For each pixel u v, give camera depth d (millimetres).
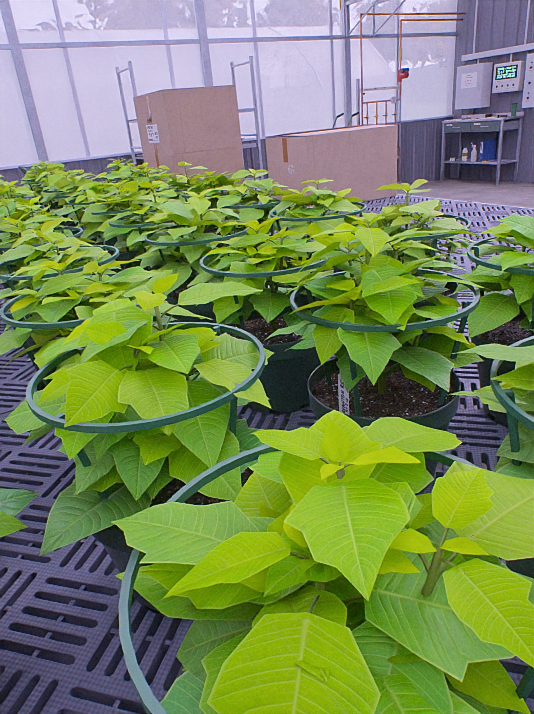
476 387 982
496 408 511
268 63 7020
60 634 579
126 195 1591
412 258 981
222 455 485
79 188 1887
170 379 466
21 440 951
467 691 264
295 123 7490
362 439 313
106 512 485
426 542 248
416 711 225
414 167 8726
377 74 7875
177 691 306
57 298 711
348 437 319
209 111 3062
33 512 765
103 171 6421
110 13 5956
